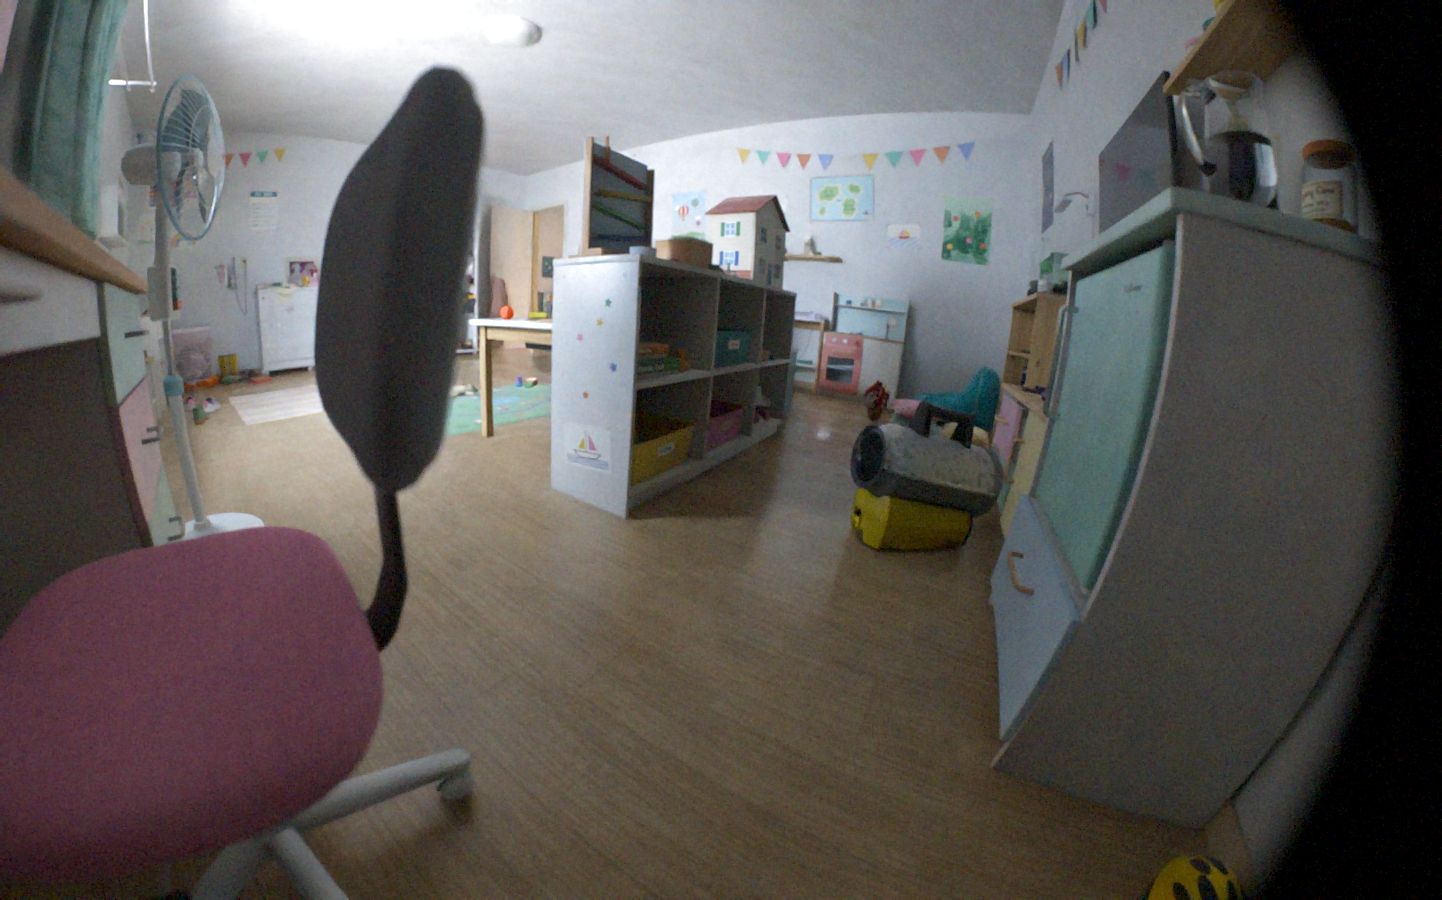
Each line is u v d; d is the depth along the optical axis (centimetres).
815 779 52.0
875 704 64.4
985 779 44.1
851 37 207.5
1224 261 19.9
